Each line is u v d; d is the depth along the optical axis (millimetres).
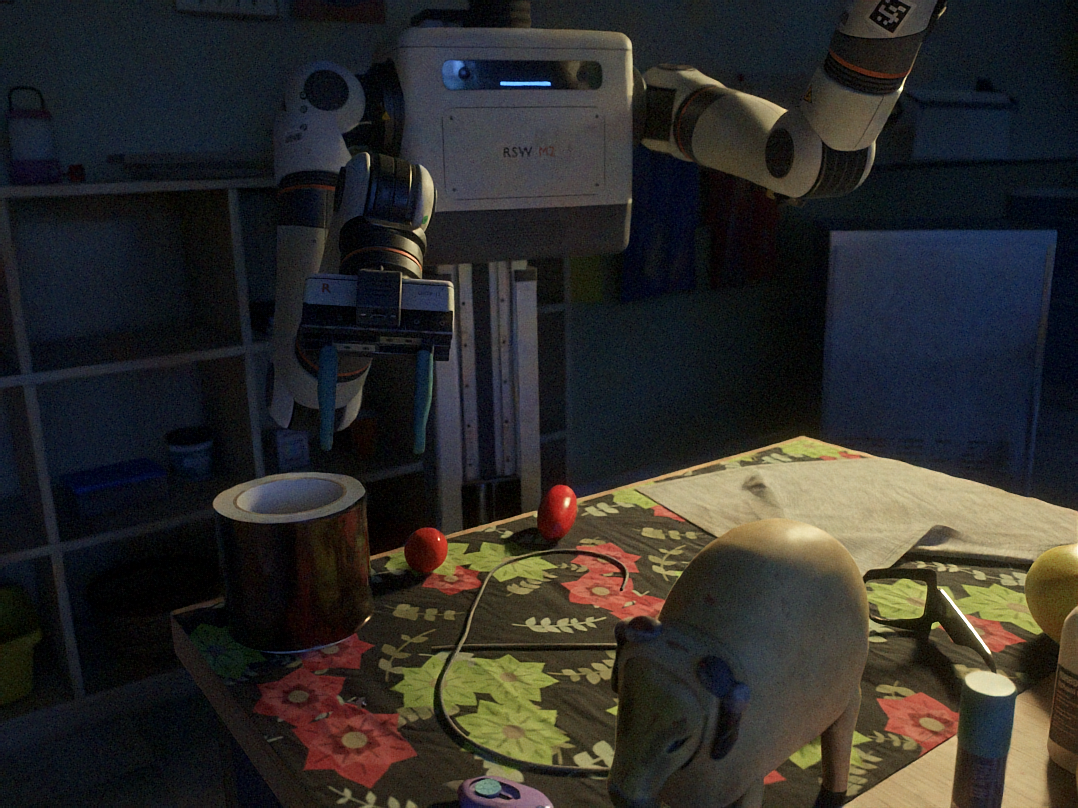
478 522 1500
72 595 2124
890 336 2763
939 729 582
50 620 1956
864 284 2739
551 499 882
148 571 2164
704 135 1096
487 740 582
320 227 1035
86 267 2012
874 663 658
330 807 524
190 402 2195
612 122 1161
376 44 2309
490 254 1151
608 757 563
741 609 451
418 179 766
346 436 2273
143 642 1961
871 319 2760
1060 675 534
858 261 2726
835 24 3226
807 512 929
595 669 659
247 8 2082
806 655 458
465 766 558
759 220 3135
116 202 2022
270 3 2108
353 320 707
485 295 1377
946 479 1009
